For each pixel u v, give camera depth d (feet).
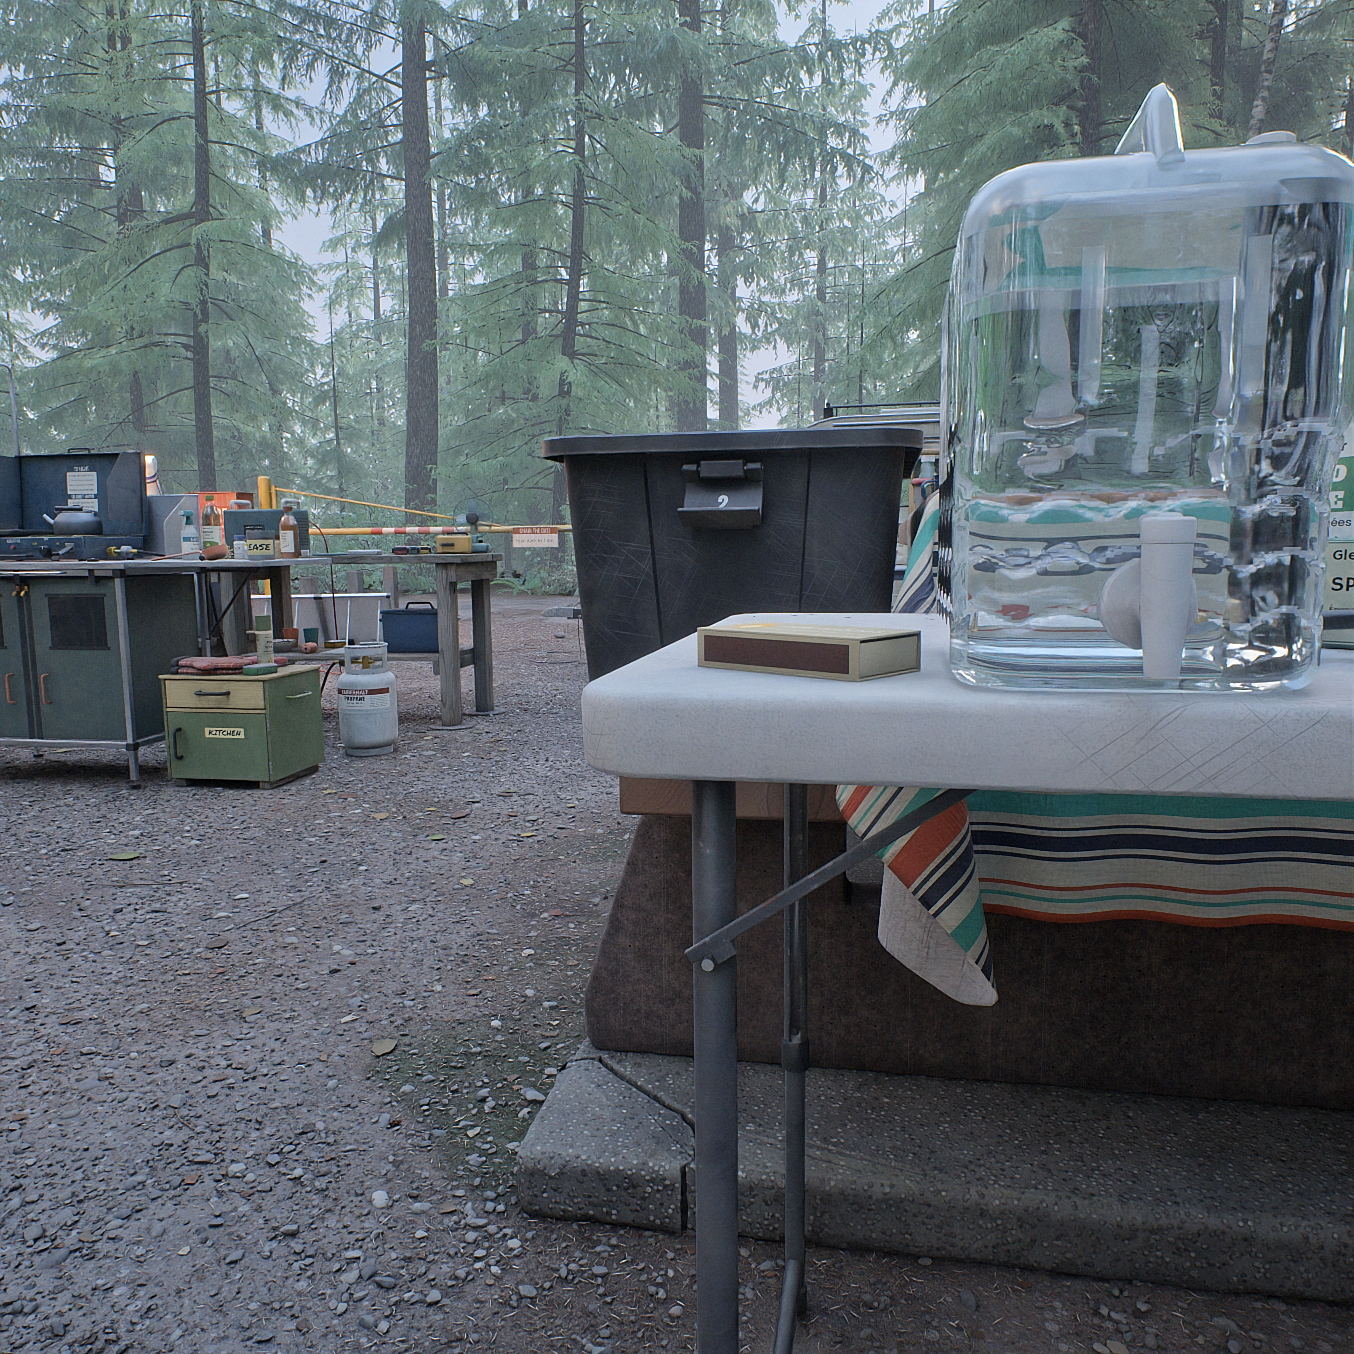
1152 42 48.496
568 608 25.527
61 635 12.304
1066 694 1.696
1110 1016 4.722
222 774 12.218
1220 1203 3.964
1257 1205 3.950
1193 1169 4.179
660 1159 4.299
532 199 61.779
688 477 4.361
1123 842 3.927
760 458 4.384
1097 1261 3.979
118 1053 5.871
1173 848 3.875
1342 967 4.515
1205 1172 4.158
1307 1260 3.842
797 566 4.444
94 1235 4.313
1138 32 48.434
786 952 3.658
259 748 12.087
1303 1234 3.830
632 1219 4.302
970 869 3.674
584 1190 4.330
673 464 4.455
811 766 1.726
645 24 68.892
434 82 124.337
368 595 25.769
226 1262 4.144
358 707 13.878
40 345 70.320
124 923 7.887
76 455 13.509
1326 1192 4.023
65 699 12.407
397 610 16.686
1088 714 1.630
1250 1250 3.876
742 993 5.029
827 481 4.333
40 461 13.612
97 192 80.220
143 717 12.525
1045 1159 4.257
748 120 77.171
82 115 67.332
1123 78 52.106
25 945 7.503
